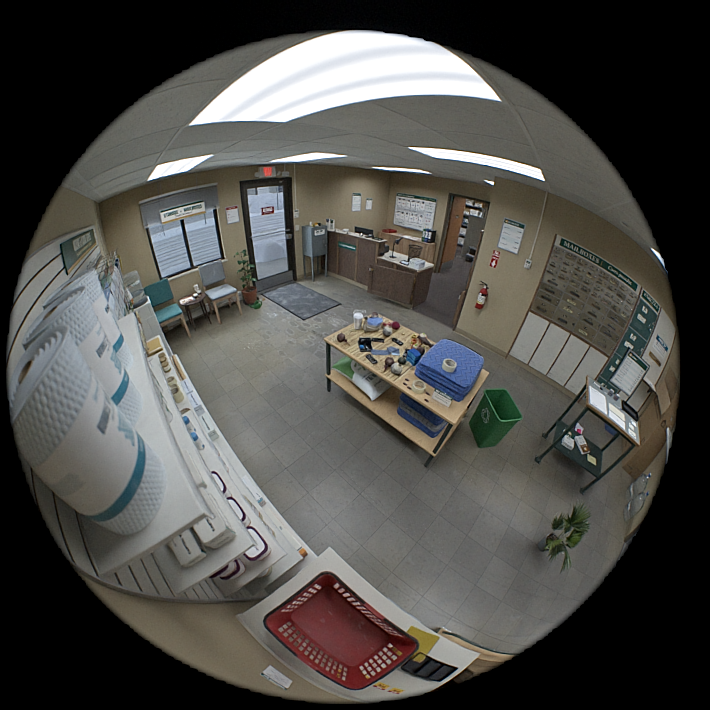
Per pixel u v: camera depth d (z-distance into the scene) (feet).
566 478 5.990
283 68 1.097
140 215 7.912
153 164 4.068
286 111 2.547
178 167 5.871
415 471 6.702
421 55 0.725
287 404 8.509
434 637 1.784
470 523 5.416
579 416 5.068
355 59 0.980
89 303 1.028
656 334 4.268
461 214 17.718
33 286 0.914
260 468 6.628
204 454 3.622
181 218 9.220
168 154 3.623
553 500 5.507
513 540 4.848
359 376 7.649
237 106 1.966
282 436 7.510
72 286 1.096
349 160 10.451
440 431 6.728
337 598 2.312
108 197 5.997
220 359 10.239
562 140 1.307
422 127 3.183
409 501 6.016
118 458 0.798
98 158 1.441
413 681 1.181
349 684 1.018
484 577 4.229
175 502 1.083
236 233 12.155
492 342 11.113
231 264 12.972
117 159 2.152
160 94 0.749
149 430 1.417
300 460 6.913
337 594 2.354
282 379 9.439
